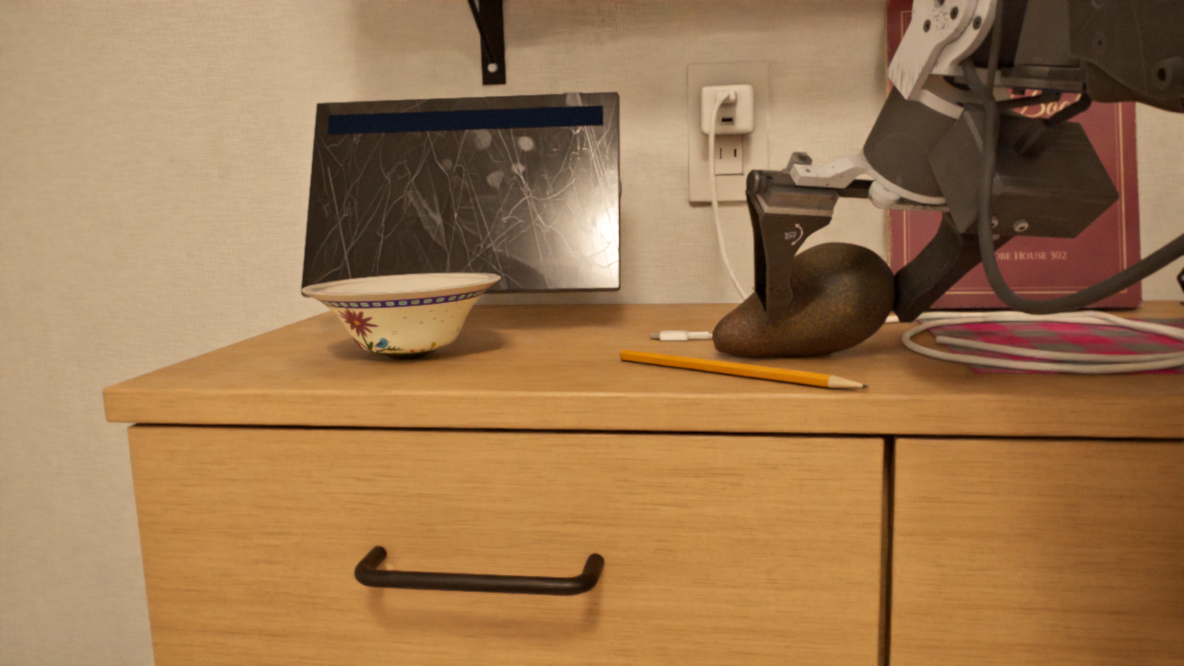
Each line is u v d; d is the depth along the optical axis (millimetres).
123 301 949
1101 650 496
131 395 558
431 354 636
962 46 423
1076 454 481
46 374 978
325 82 877
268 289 922
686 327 714
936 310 761
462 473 537
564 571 537
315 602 566
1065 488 485
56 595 1023
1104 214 731
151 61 901
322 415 540
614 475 523
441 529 545
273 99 888
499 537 540
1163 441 476
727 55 816
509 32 843
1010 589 499
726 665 531
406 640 561
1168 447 474
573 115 724
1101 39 307
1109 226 730
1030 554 494
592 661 544
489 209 710
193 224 923
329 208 720
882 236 822
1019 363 530
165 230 929
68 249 949
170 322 945
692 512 519
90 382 971
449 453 536
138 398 557
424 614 556
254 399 545
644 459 518
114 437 978
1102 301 726
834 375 535
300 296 918
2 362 984
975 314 710
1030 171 404
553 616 543
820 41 802
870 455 498
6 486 1009
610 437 519
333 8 864
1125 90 309
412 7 852
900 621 511
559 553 536
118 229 936
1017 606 499
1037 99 413
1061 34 352
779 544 514
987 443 488
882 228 821
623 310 812
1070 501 486
